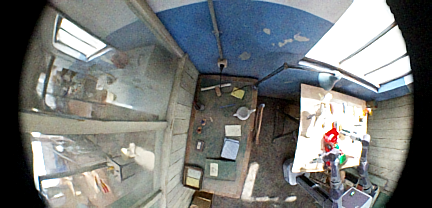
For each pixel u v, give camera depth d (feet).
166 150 2.195
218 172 2.891
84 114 9.234
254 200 4.583
